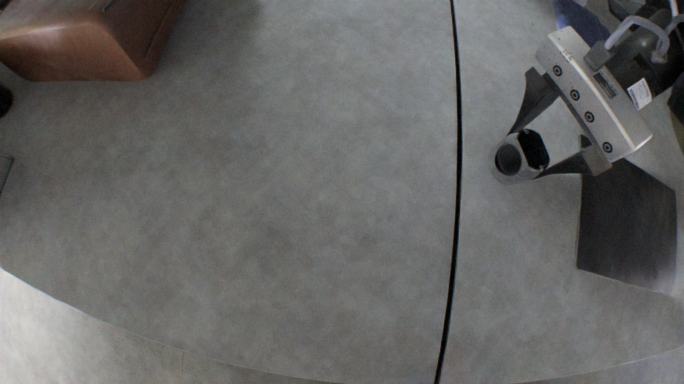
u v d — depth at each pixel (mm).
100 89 298
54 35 201
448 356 249
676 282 283
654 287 274
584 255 281
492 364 248
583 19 385
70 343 847
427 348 251
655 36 124
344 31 338
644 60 138
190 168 280
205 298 249
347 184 287
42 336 830
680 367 948
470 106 322
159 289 247
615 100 119
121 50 236
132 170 275
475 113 320
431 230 281
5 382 716
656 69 130
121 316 235
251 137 293
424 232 280
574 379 947
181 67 311
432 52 339
